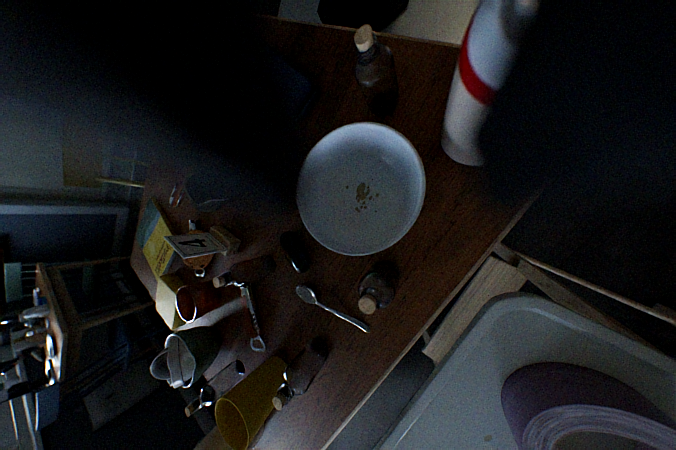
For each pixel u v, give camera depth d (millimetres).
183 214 470
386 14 351
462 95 113
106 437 1450
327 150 233
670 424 134
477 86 98
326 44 273
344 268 278
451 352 225
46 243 2009
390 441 258
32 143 1683
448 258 218
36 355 1462
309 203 250
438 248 222
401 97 232
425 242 228
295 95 259
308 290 307
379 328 259
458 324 576
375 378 265
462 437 230
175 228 491
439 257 222
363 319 269
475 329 208
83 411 1506
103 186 2177
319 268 298
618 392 154
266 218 344
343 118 267
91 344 1799
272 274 344
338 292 285
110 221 2335
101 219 2258
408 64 226
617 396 151
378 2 353
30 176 1765
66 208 1981
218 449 303
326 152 235
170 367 334
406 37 227
